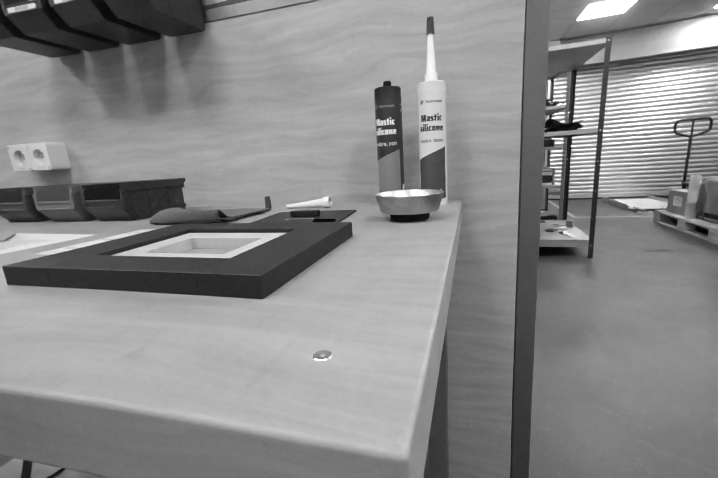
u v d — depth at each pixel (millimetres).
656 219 4396
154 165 937
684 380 1508
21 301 277
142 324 220
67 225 698
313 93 773
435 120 618
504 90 669
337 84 754
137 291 281
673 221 4408
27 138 1041
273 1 750
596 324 2007
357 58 731
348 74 743
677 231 3921
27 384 165
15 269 315
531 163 684
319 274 296
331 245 368
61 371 173
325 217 573
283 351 178
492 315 773
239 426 129
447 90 697
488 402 822
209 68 830
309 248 318
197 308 240
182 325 215
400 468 112
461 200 703
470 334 797
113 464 154
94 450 156
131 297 269
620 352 1727
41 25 752
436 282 260
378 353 170
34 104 1004
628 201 5894
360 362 164
